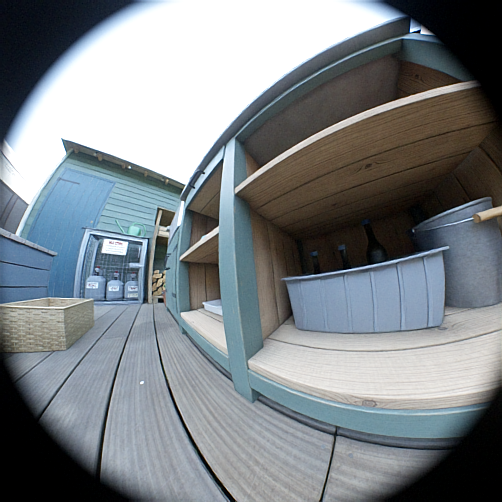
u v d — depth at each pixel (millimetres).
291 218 382
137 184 1299
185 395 124
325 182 212
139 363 172
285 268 418
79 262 447
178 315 462
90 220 699
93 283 565
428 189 146
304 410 73
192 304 527
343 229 512
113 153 761
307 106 220
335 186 223
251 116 263
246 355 157
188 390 140
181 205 666
